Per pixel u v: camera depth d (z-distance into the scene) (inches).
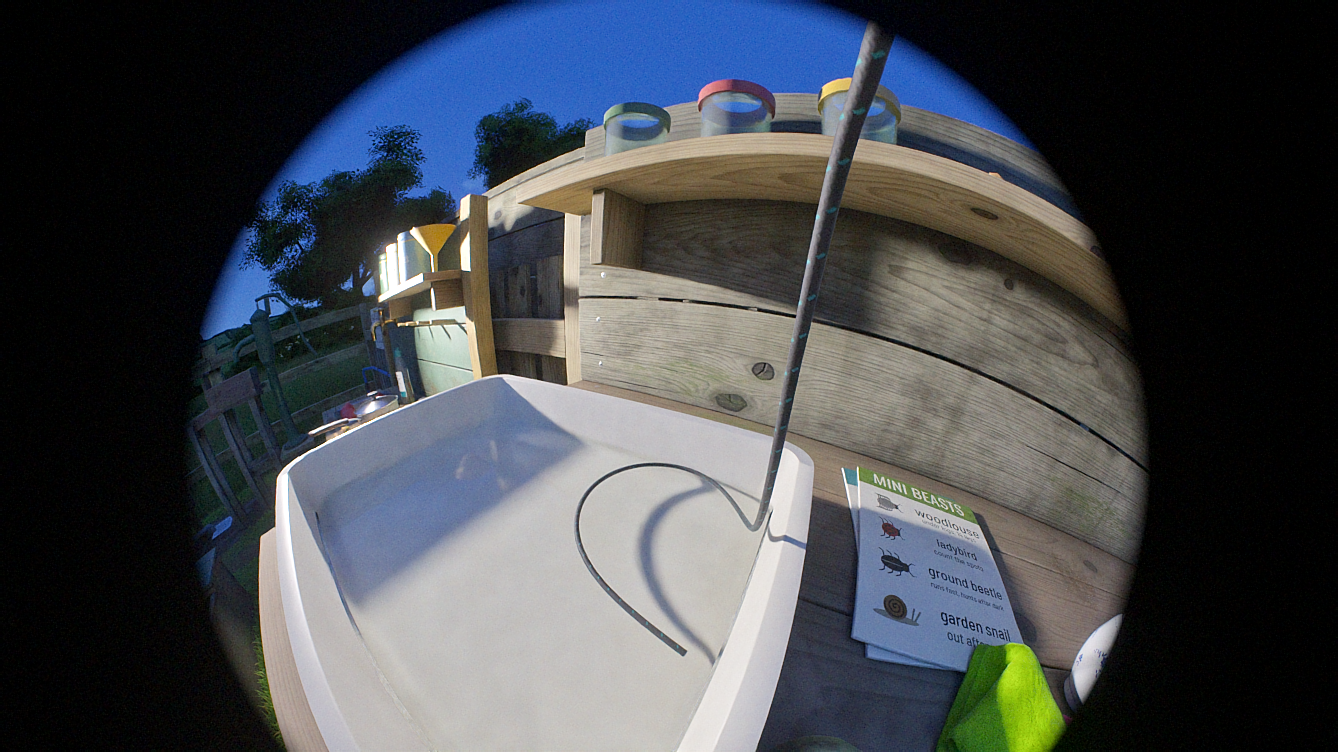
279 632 2.65
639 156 7.11
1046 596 4.47
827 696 3.99
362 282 296.61
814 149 4.93
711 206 10.65
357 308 57.16
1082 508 5.90
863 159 4.47
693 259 12.30
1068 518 6.58
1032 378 6.51
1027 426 7.27
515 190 20.52
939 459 10.36
